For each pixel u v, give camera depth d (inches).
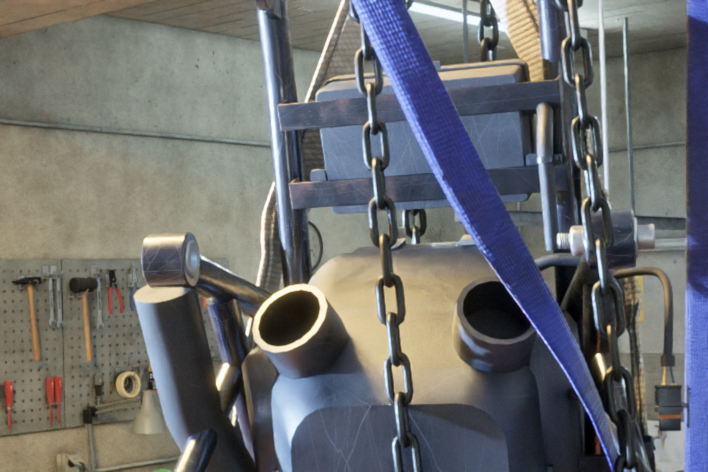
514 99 37.16
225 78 236.56
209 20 223.09
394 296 36.42
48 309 204.61
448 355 33.82
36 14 152.51
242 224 238.25
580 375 30.40
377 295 33.32
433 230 281.44
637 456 30.24
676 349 261.86
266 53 39.74
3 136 200.32
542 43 38.30
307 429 33.86
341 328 34.52
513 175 37.78
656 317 264.72
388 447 33.49
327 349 34.03
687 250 42.43
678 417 33.61
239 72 239.30
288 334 35.62
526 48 39.93
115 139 216.85
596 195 30.73
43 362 203.46
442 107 28.13
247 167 239.83
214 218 233.05
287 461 34.36
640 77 267.42
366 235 264.52
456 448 33.14
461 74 37.95
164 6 210.84
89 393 209.90
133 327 217.34
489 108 37.41
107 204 215.01
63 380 206.18
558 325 30.41
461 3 210.39
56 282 204.50
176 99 227.42
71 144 210.00
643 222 231.38
